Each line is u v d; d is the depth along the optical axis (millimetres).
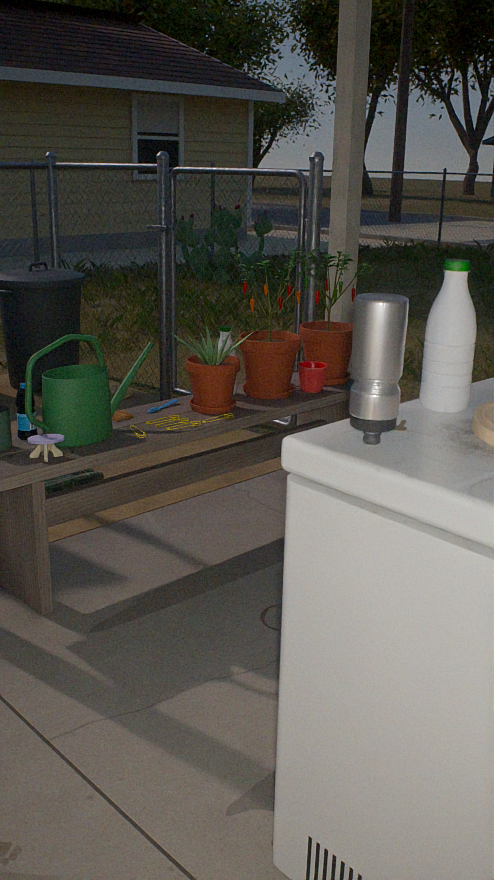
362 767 1247
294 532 1250
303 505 1224
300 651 1297
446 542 1045
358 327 1135
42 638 2254
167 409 2769
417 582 1094
